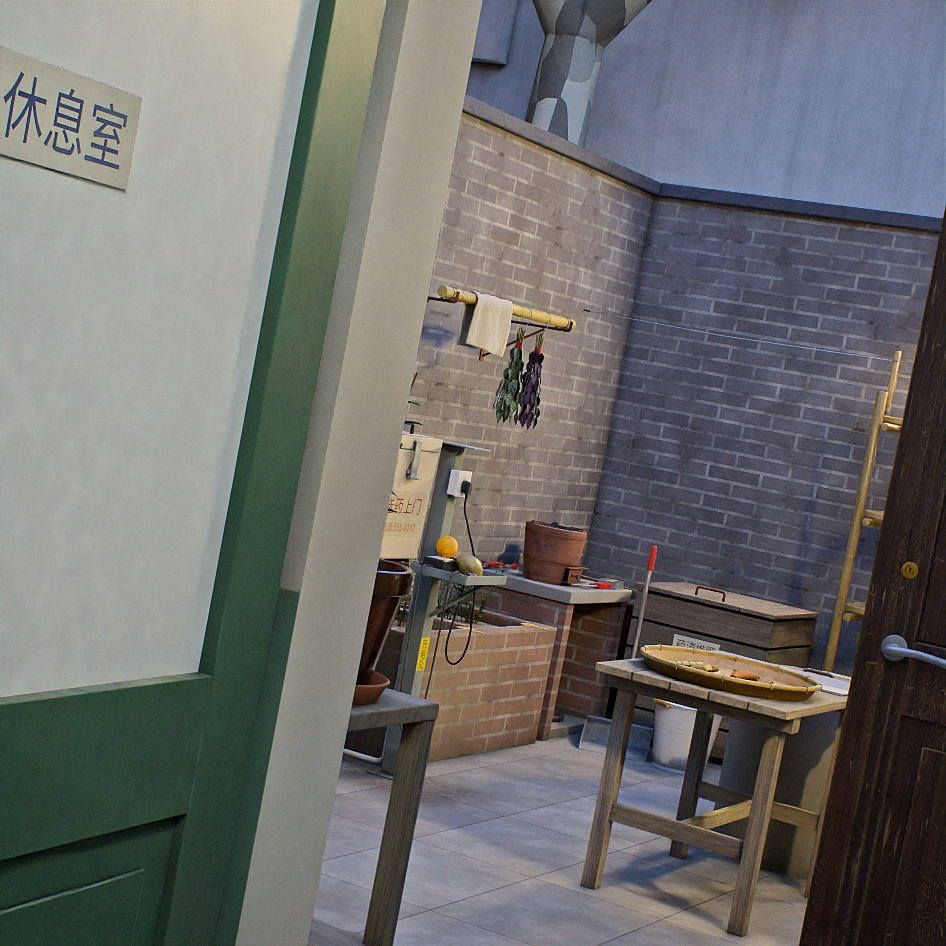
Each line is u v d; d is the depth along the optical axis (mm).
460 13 2149
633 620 8113
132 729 1834
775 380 8564
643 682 5399
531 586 7760
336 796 6106
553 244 8089
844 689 5851
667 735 7587
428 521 6513
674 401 8779
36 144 1562
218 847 2032
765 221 8616
